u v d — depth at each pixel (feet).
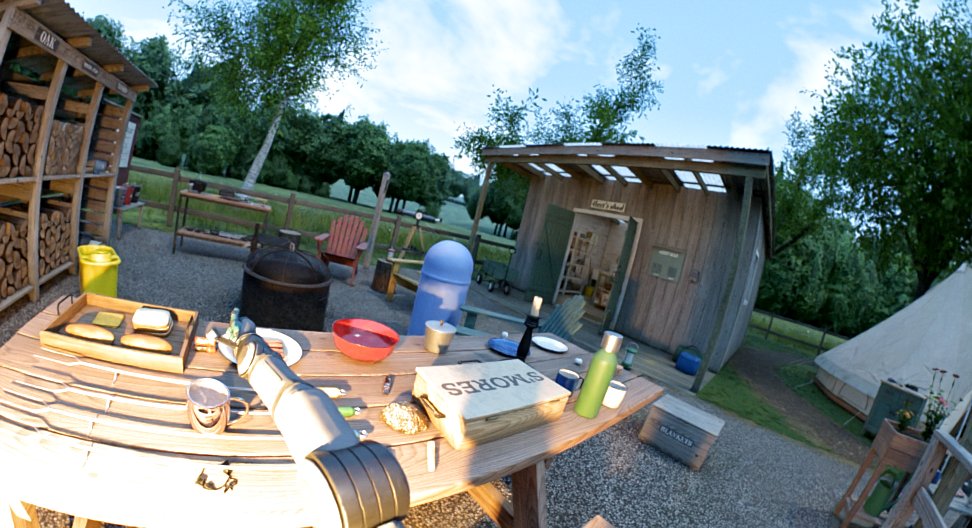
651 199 17.390
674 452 5.728
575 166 20.581
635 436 6.691
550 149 18.152
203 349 2.292
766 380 12.144
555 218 21.189
